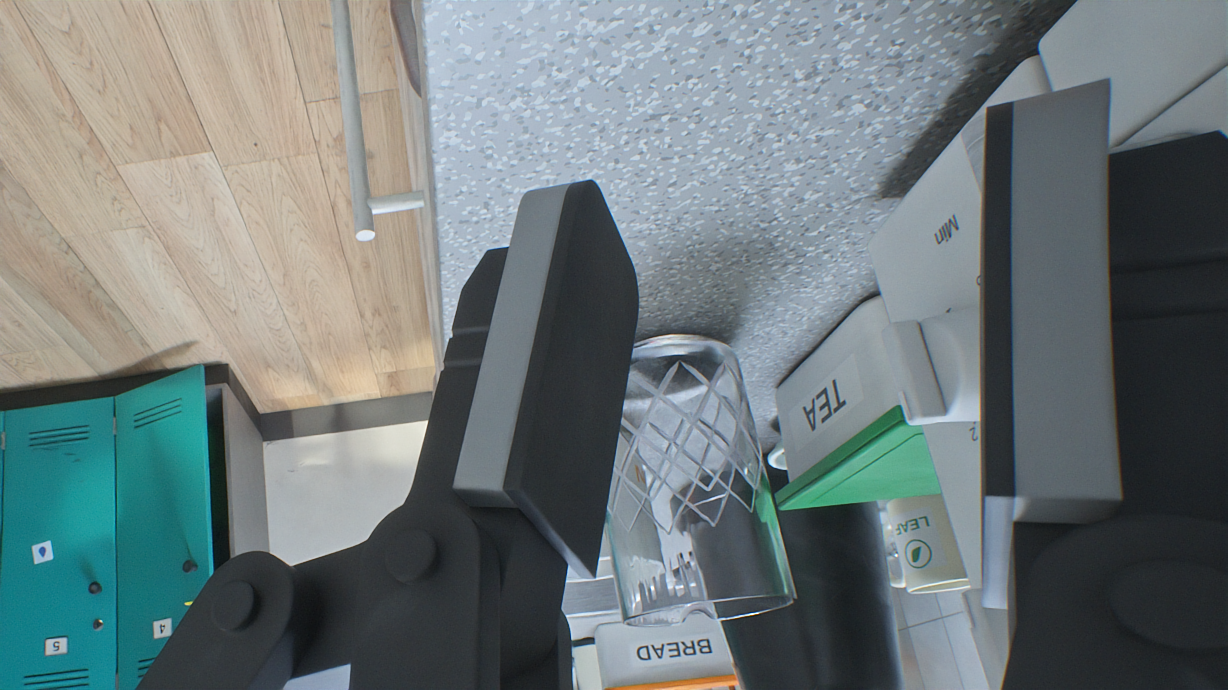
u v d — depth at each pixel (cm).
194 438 233.5
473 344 9.5
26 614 236.2
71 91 153.9
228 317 233.4
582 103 32.0
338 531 283.0
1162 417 6.2
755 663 75.3
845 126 34.7
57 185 177.0
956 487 35.6
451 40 28.6
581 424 9.3
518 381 8.5
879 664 71.7
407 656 7.6
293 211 192.5
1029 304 6.6
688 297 47.0
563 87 31.1
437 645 7.5
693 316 49.2
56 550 240.5
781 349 54.8
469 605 7.6
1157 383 6.4
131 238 196.2
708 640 168.2
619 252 10.3
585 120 32.9
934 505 91.8
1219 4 24.8
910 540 92.8
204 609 9.0
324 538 282.7
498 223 38.6
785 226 41.3
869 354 48.4
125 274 209.5
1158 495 6.1
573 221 9.1
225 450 246.1
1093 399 6.1
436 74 29.9
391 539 8.1
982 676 111.7
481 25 28.1
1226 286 6.5
